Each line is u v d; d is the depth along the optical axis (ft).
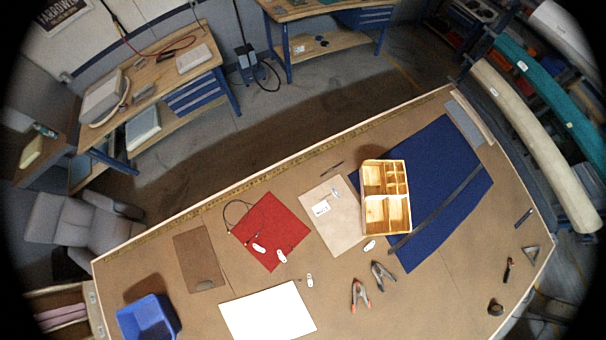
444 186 3.104
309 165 3.273
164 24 4.243
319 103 6.851
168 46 4.675
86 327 3.547
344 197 3.067
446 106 3.752
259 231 2.905
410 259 2.693
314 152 3.351
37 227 2.689
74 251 3.482
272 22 6.275
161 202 5.624
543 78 2.128
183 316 2.352
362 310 2.447
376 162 2.888
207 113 6.813
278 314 2.428
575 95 3.730
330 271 2.689
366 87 7.150
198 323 2.328
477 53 3.616
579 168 3.811
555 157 2.385
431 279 2.549
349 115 6.669
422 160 3.286
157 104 6.315
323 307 2.487
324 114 6.683
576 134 1.875
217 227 2.919
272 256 2.773
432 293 2.460
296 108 6.781
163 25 4.250
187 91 4.531
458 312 2.280
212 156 6.185
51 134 3.115
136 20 3.613
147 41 4.342
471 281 2.457
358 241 2.825
